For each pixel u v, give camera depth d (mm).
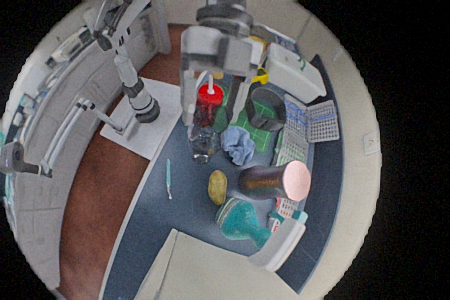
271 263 97
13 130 439
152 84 698
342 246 120
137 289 299
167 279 132
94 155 1314
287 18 467
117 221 1153
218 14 67
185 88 136
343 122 244
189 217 360
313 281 137
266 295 125
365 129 130
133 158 1291
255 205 360
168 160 386
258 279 185
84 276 951
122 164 1281
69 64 601
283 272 261
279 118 399
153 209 367
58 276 838
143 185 383
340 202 200
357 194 140
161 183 383
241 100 165
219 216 316
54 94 607
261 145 398
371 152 104
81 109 279
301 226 100
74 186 1237
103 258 1047
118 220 1155
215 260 239
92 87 952
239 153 347
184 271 166
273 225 313
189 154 400
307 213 315
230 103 184
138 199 374
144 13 856
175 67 1563
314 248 209
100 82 1037
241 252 329
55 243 910
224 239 342
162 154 402
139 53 1288
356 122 174
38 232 642
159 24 1102
